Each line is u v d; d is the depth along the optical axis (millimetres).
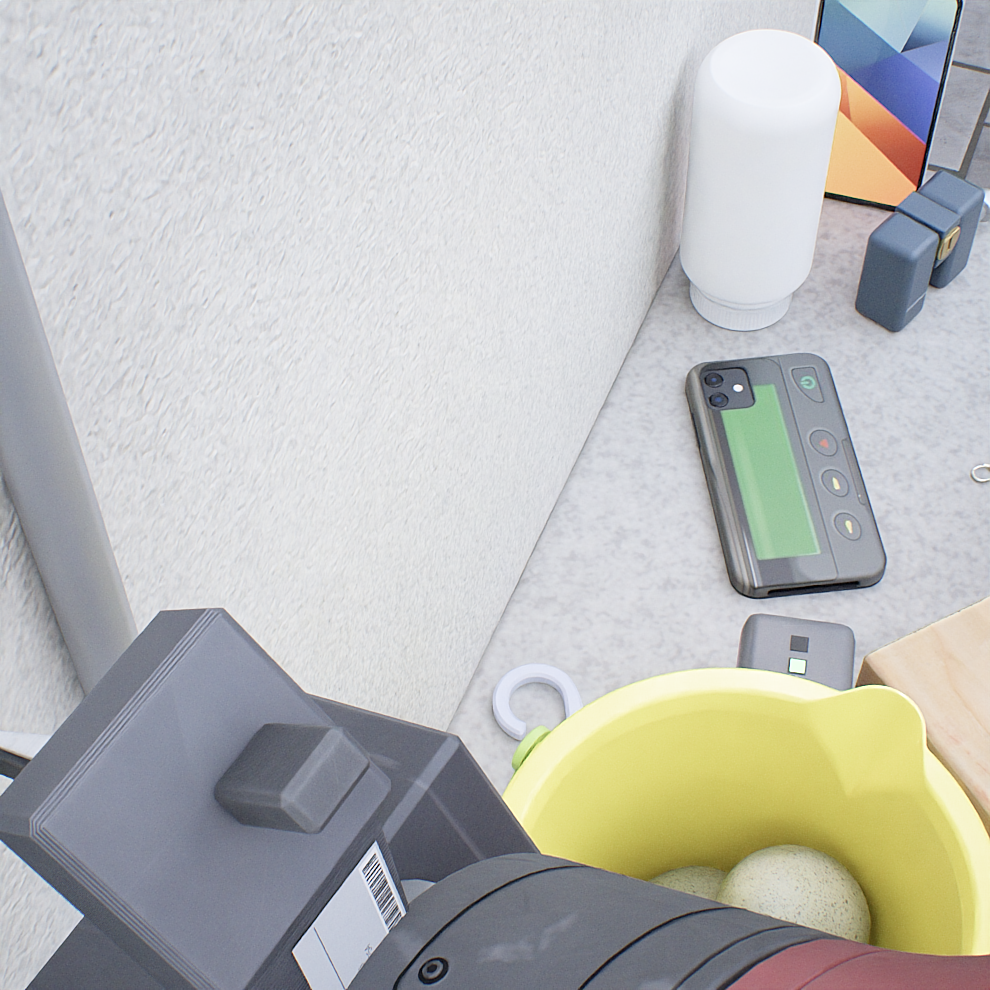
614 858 785
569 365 933
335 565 672
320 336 588
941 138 2329
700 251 1023
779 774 748
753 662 821
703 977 227
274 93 500
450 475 783
